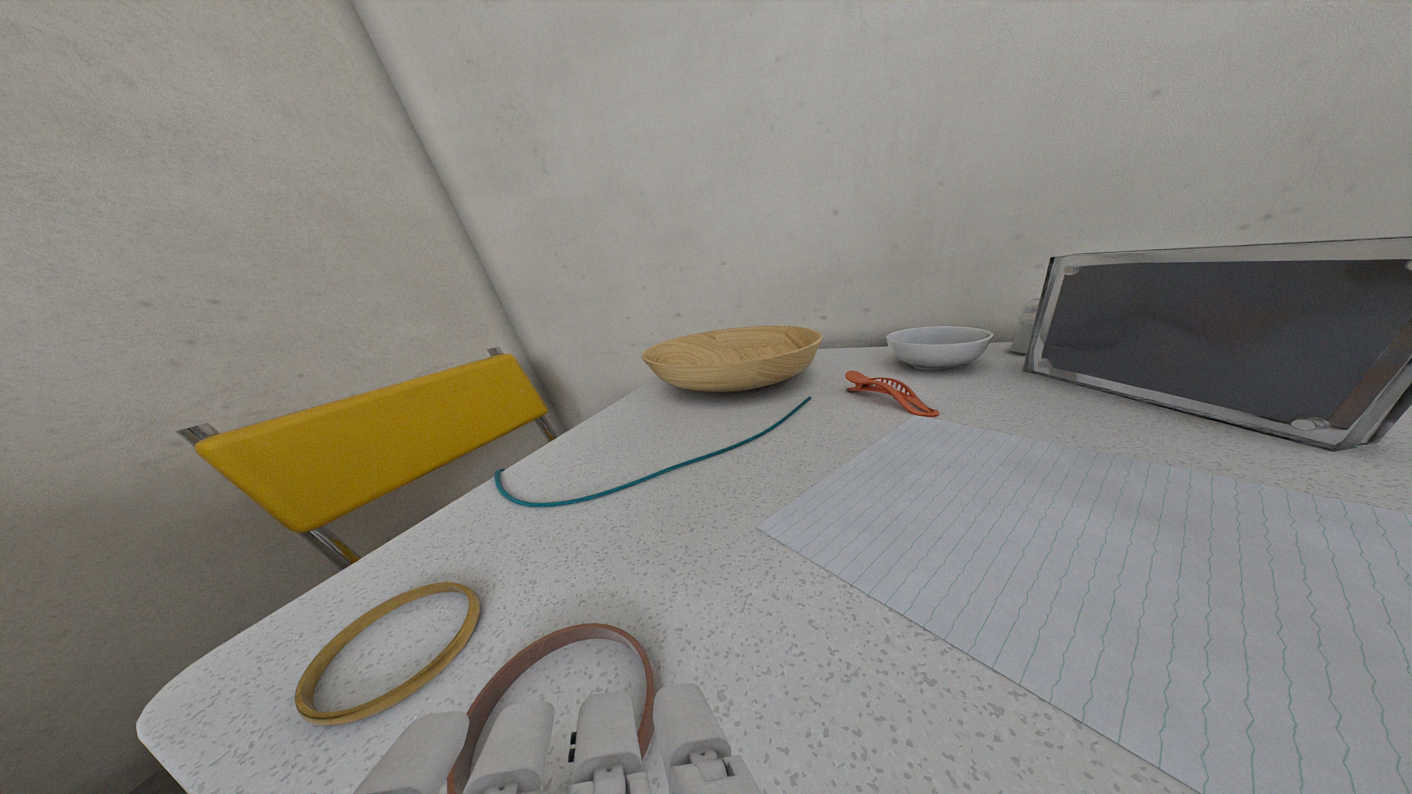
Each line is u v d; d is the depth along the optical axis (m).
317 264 0.548
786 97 0.469
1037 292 0.491
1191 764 0.104
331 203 0.562
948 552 0.184
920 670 0.135
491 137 0.626
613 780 0.072
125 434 0.406
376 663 0.165
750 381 0.393
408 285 0.657
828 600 0.167
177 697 0.162
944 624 0.150
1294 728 0.108
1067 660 0.132
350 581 0.219
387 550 0.242
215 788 0.128
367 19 0.589
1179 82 0.363
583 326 0.783
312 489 0.420
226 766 0.134
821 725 0.123
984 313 0.525
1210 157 0.382
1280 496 0.191
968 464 0.252
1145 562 0.165
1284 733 0.107
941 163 0.454
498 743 0.081
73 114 0.379
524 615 0.180
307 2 0.536
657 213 0.602
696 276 0.639
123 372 0.405
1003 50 0.389
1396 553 0.154
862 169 0.483
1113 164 0.407
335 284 0.567
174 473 0.435
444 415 0.549
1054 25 0.370
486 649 0.165
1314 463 0.212
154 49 0.422
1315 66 0.334
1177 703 0.117
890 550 0.190
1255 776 0.100
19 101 0.354
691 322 0.691
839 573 0.180
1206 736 0.109
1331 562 0.154
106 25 0.395
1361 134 0.345
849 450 0.290
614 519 0.244
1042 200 0.442
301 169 0.532
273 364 0.508
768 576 0.184
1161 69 0.363
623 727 0.087
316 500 0.422
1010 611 0.151
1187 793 0.099
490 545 0.234
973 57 0.399
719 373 0.382
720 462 0.297
